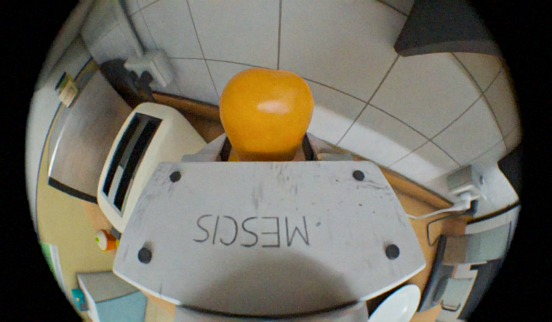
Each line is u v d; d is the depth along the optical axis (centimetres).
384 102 18.9
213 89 32.7
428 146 20.2
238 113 8.4
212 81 30.1
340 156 9.2
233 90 8.3
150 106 23.2
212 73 27.7
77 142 18.5
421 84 12.7
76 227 31.7
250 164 7.2
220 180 6.4
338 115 26.1
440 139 17.1
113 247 24.7
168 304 23.2
